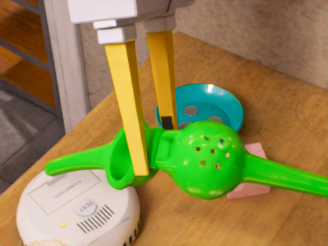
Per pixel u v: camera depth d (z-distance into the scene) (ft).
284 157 2.660
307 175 1.713
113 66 1.585
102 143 2.721
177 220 2.447
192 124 1.687
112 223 2.278
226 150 1.624
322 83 2.939
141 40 3.447
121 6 1.490
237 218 2.451
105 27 1.524
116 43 1.547
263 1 2.851
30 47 7.067
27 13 7.491
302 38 2.852
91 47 3.722
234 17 2.996
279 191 2.539
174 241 2.382
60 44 3.808
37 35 7.211
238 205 2.493
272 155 2.668
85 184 2.400
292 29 2.854
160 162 1.677
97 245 2.236
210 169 1.613
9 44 7.220
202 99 2.866
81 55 3.780
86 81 3.938
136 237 2.396
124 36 1.535
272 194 2.529
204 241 2.381
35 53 6.998
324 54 2.838
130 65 1.577
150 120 2.812
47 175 2.431
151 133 1.700
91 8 1.519
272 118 2.815
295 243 2.373
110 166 1.869
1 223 2.445
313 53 2.868
